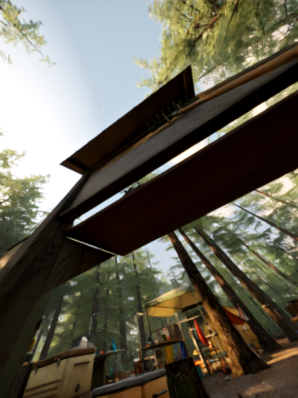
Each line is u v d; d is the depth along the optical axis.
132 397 1.074
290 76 0.407
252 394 1.612
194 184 0.495
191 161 0.433
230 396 1.733
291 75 0.406
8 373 0.378
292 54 0.292
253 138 0.423
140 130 1.479
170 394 1.510
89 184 0.907
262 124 0.400
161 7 6.763
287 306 2.683
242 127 0.396
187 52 7.772
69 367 1.538
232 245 14.029
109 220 0.530
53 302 15.022
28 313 0.305
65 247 0.506
